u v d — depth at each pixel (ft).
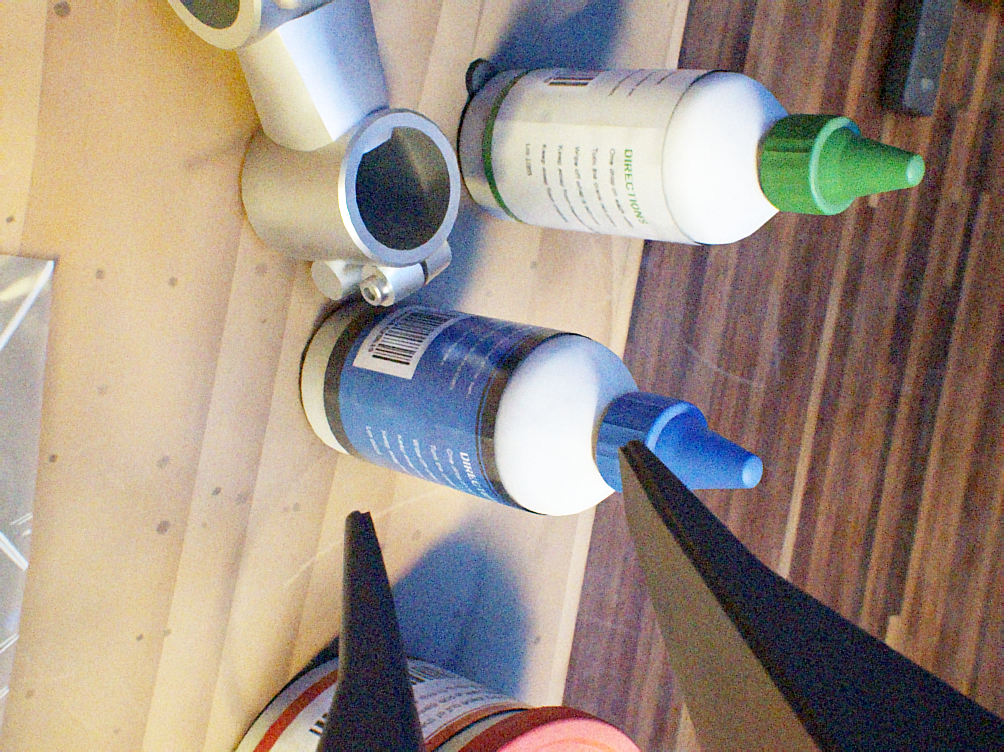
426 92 1.298
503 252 1.395
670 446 1.022
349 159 1.080
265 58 1.061
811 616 0.494
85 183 1.084
